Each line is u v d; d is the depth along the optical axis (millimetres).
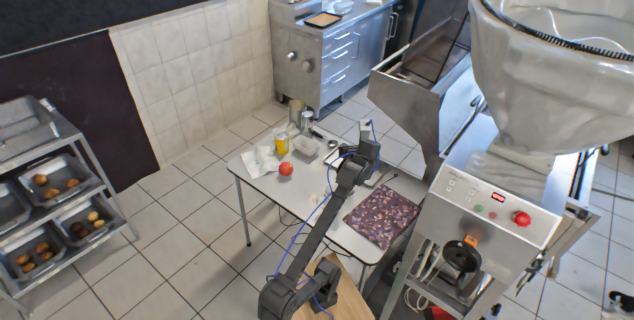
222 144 2885
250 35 2776
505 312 1863
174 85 2403
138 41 2063
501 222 925
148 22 2061
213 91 2719
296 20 2703
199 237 2165
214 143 2892
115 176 2330
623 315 1797
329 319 1211
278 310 793
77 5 1716
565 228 1307
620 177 2745
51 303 1815
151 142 2459
